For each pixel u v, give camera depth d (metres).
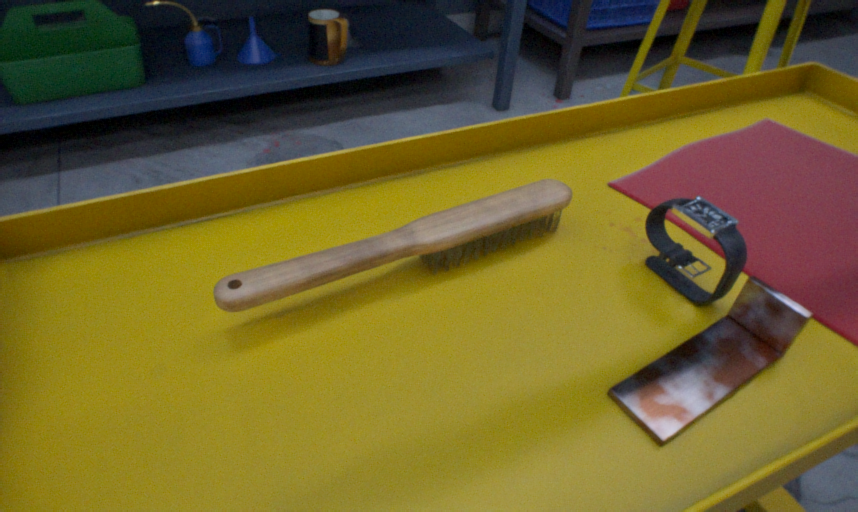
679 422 0.313
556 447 0.305
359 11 2.136
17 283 0.382
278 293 0.339
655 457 0.302
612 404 0.327
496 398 0.328
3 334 0.348
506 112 1.964
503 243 0.435
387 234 0.380
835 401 0.334
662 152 0.551
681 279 0.407
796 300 0.397
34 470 0.284
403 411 0.319
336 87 2.062
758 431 0.317
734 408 0.328
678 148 0.555
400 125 1.863
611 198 0.487
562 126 0.548
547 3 2.133
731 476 0.296
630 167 0.527
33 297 0.373
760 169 0.533
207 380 0.329
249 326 0.362
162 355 0.341
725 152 0.554
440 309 0.380
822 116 0.627
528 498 0.283
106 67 1.513
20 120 1.423
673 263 0.395
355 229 0.441
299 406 0.319
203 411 0.313
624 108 0.569
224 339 0.353
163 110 1.883
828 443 0.278
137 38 1.570
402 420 0.314
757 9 2.377
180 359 0.340
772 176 0.524
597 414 0.322
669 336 0.369
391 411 0.319
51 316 0.361
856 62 2.477
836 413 0.328
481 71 2.222
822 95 0.659
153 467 0.287
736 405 0.330
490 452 0.302
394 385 0.332
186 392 0.322
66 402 0.314
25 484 0.278
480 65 2.267
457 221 0.394
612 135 0.572
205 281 0.391
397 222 0.449
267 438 0.303
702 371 0.340
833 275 0.420
